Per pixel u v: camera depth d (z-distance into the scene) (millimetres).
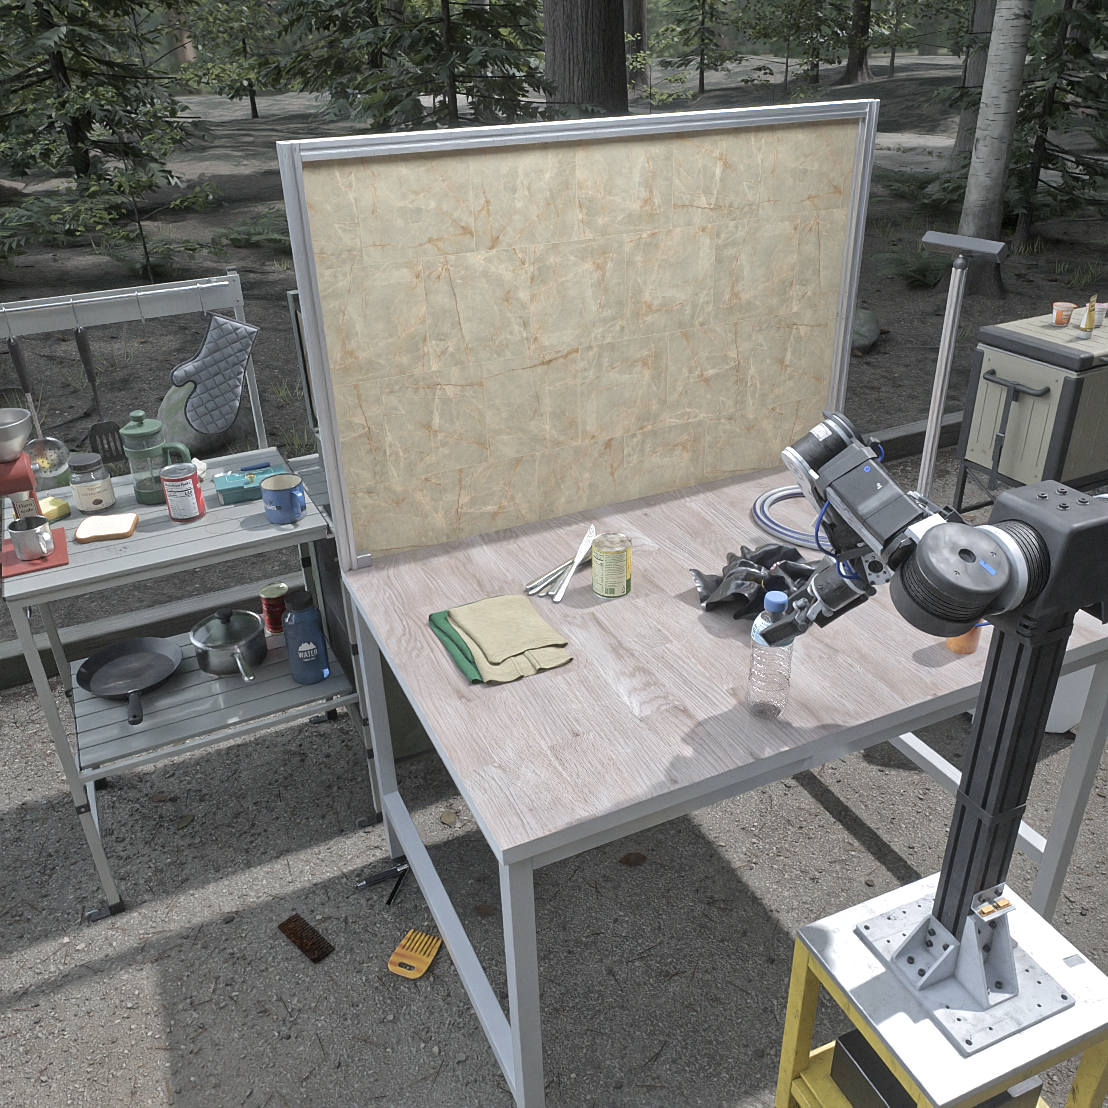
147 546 1986
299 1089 1840
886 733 1549
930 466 2072
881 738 1549
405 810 2179
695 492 2249
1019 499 1137
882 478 1141
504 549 2031
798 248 2128
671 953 2083
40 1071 1886
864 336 5621
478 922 2172
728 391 2211
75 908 2242
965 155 7654
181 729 2166
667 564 1953
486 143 1725
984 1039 1359
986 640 1682
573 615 1794
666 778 1399
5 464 1854
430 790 2555
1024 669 1196
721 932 2128
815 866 2285
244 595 3260
